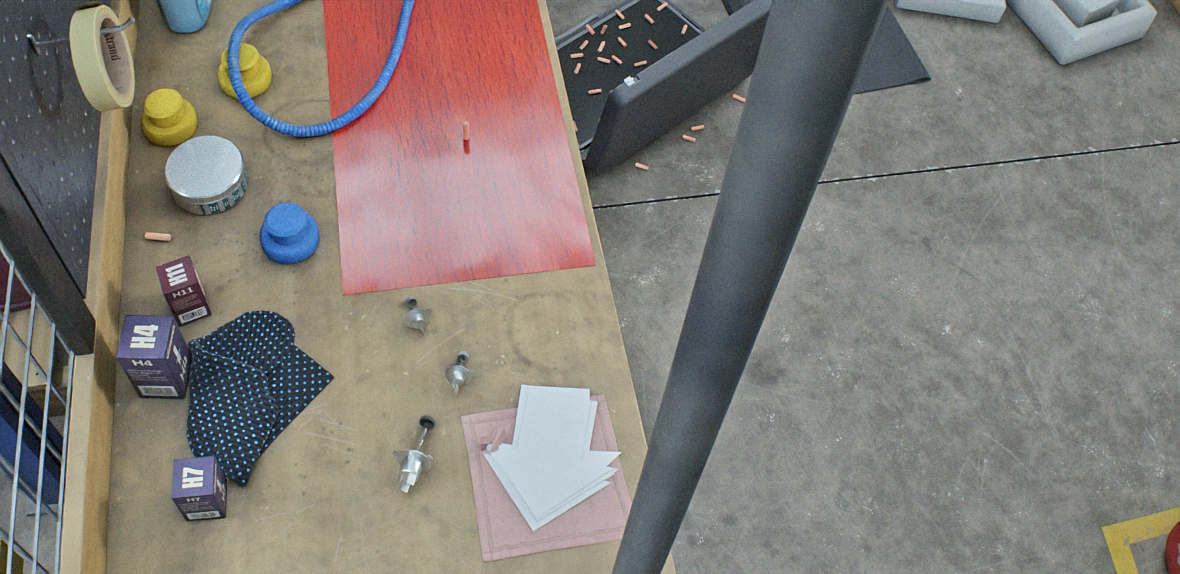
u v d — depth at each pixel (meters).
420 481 1.163
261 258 1.318
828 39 0.161
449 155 1.404
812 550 2.021
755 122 0.183
